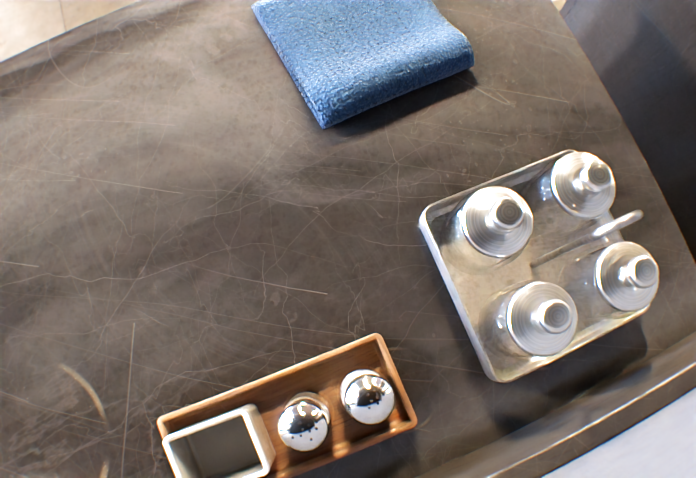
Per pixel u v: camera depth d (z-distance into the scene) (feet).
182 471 1.190
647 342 1.453
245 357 1.428
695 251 2.538
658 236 1.530
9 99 1.599
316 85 1.546
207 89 1.612
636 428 1.128
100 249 1.489
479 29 1.682
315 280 1.481
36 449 1.348
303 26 1.633
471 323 1.370
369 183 1.550
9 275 1.464
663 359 1.356
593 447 1.137
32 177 1.537
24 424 1.364
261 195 1.535
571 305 1.227
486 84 1.634
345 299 1.471
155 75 1.622
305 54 1.611
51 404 1.381
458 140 1.587
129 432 1.371
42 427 1.364
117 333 1.434
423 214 1.439
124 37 1.655
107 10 5.039
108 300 1.455
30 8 5.054
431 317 1.463
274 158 1.562
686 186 2.446
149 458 1.356
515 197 1.286
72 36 1.656
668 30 2.156
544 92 1.633
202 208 1.523
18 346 1.416
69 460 1.345
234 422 1.353
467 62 1.596
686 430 0.968
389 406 1.127
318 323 1.454
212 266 1.485
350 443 1.356
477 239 1.260
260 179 1.547
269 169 1.554
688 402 1.107
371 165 1.563
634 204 1.552
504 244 1.255
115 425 1.374
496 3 1.710
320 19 1.641
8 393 1.382
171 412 1.323
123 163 1.551
